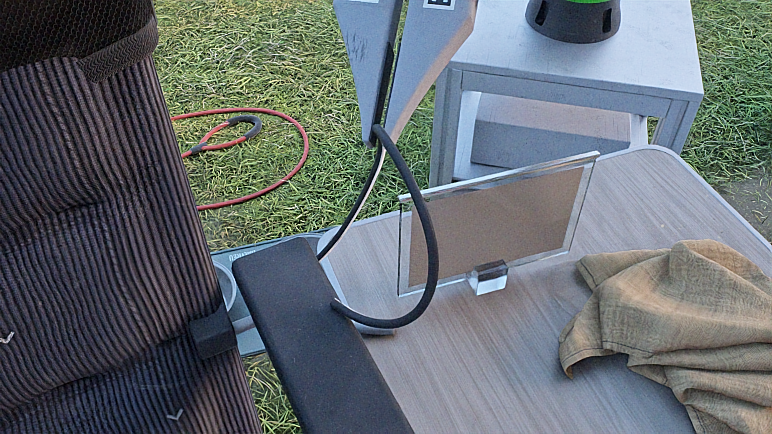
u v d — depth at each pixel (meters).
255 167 1.516
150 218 0.373
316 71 1.754
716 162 1.542
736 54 1.820
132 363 0.406
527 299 0.638
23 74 0.302
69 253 0.352
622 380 0.579
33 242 0.349
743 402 0.545
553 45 1.116
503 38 1.129
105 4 0.309
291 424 1.080
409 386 0.574
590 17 1.097
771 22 1.953
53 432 0.397
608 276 0.644
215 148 1.546
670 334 0.564
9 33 0.285
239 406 0.461
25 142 0.314
